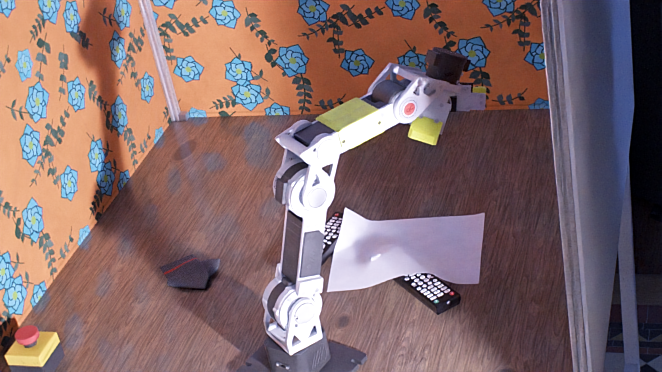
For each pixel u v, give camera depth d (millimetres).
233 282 2195
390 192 2367
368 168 2462
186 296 2183
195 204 2458
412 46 2548
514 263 2095
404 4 2498
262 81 2698
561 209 1532
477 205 2273
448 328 1974
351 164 2488
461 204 2286
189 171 2582
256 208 2403
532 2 2421
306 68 2648
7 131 2160
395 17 2520
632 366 2808
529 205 2242
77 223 2393
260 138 2655
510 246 2141
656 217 3623
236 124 2733
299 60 2641
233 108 2760
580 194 1539
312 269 1846
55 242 2314
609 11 1946
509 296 2018
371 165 2470
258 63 2674
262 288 2163
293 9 2574
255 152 2604
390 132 2575
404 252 2145
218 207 2432
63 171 2343
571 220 1537
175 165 2616
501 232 2183
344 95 2661
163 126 2762
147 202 2500
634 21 3341
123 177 2577
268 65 2670
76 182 2390
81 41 2410
